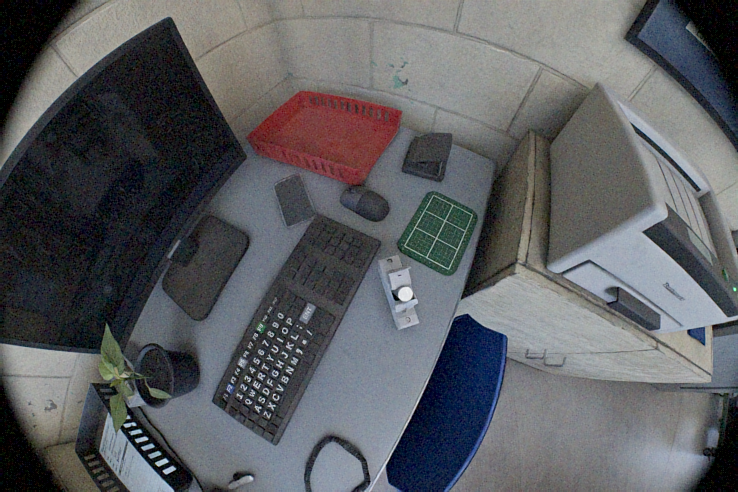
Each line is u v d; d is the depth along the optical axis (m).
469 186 0.503
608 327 0.282
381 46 0.416
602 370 0.500
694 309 0.144
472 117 0.497
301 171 0.514
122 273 0.236
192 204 0.334
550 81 0.316
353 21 0.373
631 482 0.579
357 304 0.399
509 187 0.466
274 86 0.569
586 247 0.213
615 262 0.197
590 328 0.320
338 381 0.349
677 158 0.179
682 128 0.183
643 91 0.200
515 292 0.352
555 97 0.338
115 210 0.199
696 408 0.658
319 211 0.470
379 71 0.485
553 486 0.702
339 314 0.380
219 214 0.470
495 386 0.294
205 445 0.283
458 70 0.402
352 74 0.520
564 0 0.168
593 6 0.146
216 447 0.285
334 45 0.449
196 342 0.360
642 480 0.556
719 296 0.101
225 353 0.357
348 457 0.297
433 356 0.366
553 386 0.945
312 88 0.612
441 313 0.394
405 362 0.362
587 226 0.218
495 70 0.361
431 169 0.499
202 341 0.362
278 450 0.296
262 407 0.309
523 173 0.398
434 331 0.382
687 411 0.679
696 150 0.182
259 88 0.521
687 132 0.178
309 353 0.349
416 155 0.477
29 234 0.086
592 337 0.346
